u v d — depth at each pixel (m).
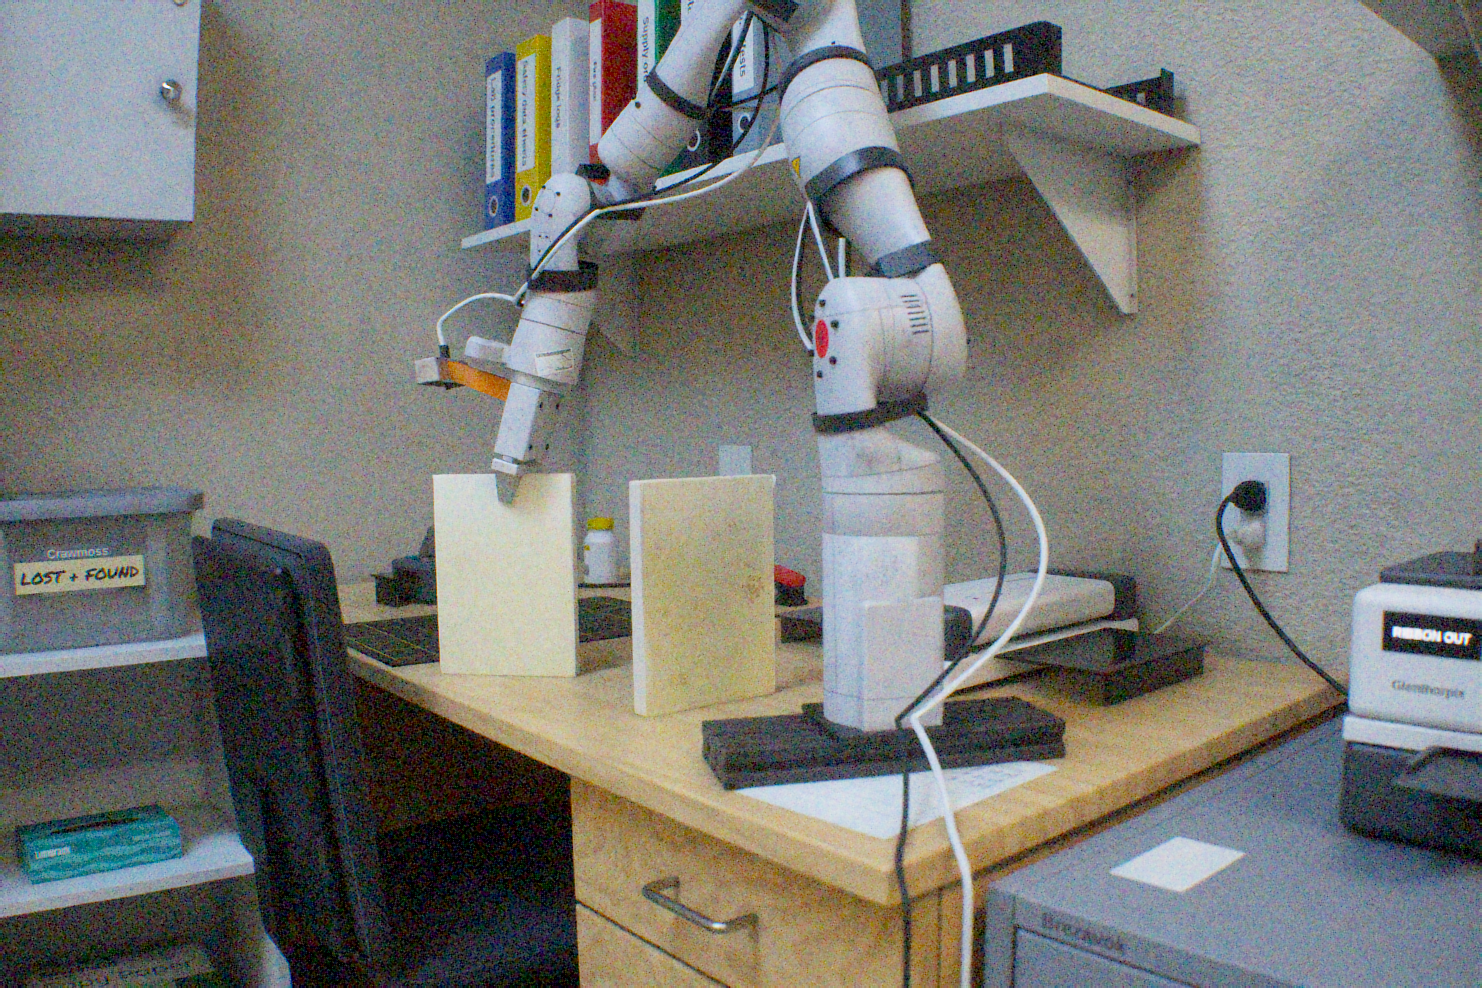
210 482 1.775
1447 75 1.005
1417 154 1.037
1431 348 1.041
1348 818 0.742
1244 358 1.201
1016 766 0.858
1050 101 1.068
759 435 1.826
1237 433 1.212
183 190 1.563
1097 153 1.260
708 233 1.855
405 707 1.950
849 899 0.750
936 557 0.856
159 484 1.723
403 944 1.164
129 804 1.676
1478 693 0.672
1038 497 1.422
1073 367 1.373
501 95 1.858
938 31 1.504
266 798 1.181
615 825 0.968
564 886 1.340
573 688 1.150
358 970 1.245
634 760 0.899
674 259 1.978
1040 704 1.050
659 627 1.038
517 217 1.827
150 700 1.699
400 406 1.983
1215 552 1.144
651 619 1.033
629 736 0.970
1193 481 1.256
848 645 0.852
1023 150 1.173
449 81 2.014
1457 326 1.019
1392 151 1.057
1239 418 1.209
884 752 0.845
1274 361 1.174
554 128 1.731
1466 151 0.998
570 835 1.488
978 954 0.742
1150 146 1.241
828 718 0.875
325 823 1.060
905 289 0.847
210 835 1.615
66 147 1.452
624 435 2.117
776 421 1.794
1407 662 0.710
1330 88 1.101
